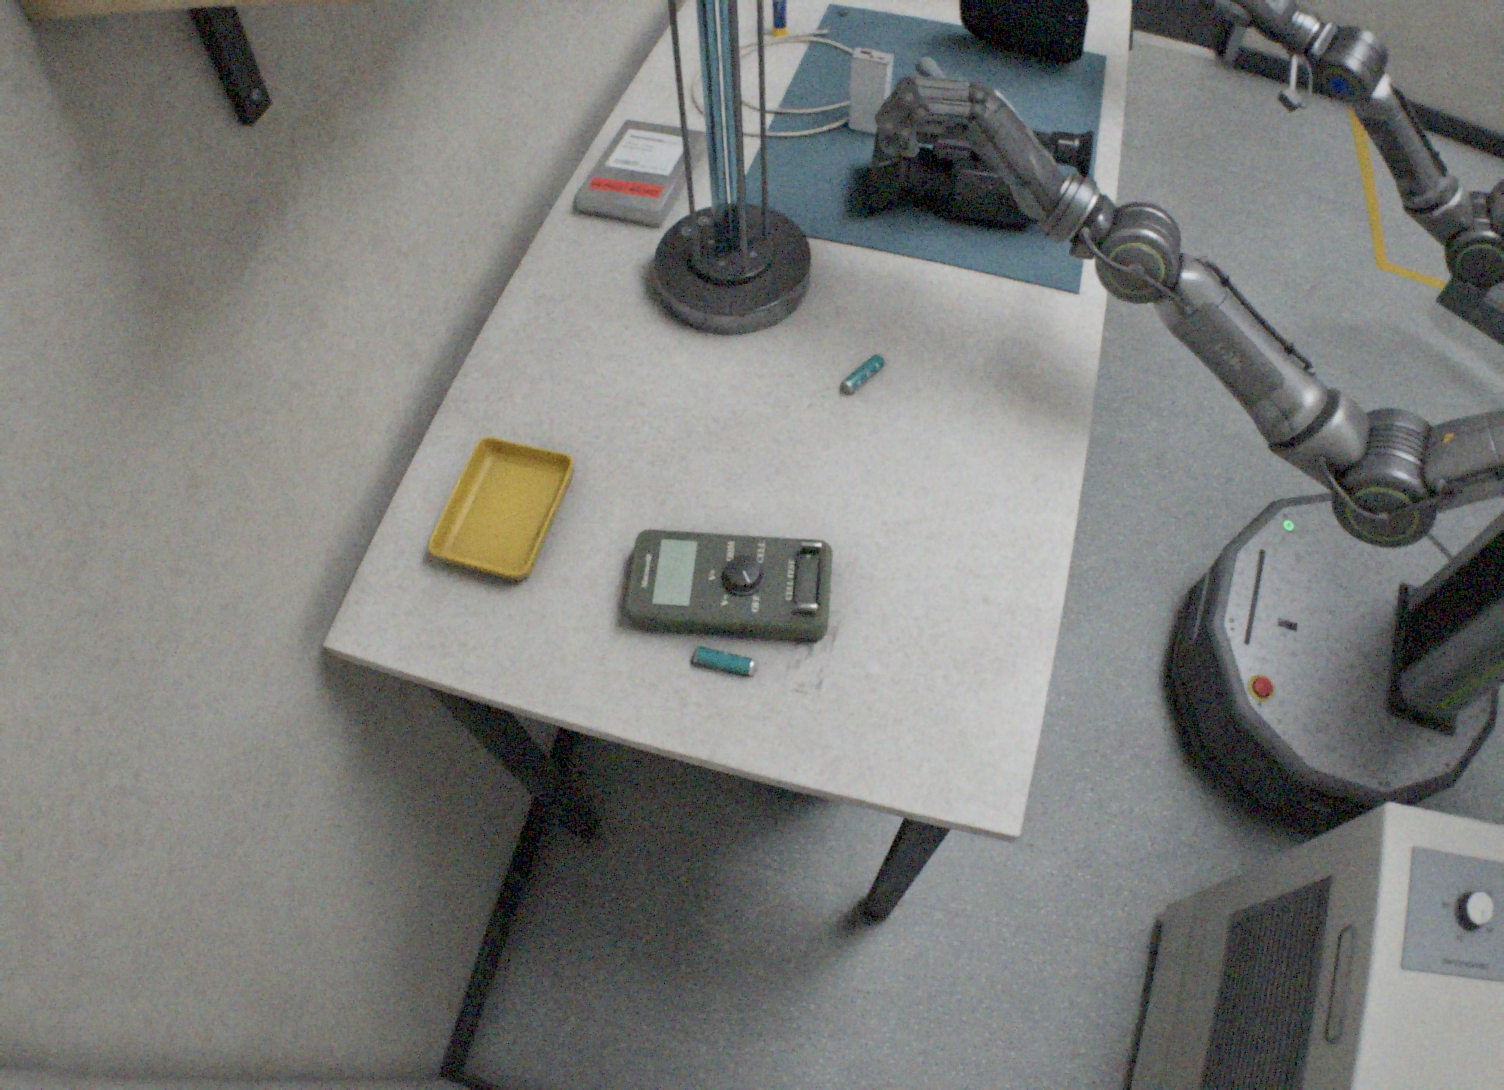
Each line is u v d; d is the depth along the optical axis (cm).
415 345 93.1
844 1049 149.6
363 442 88.4
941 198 106.4
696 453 94.3
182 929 72.5
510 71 94.7
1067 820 166.8
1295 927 103.8
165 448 62.0
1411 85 248.8
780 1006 153.0
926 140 99.9
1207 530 192.9
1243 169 244.3
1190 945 137.1
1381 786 142.1
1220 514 194.6
